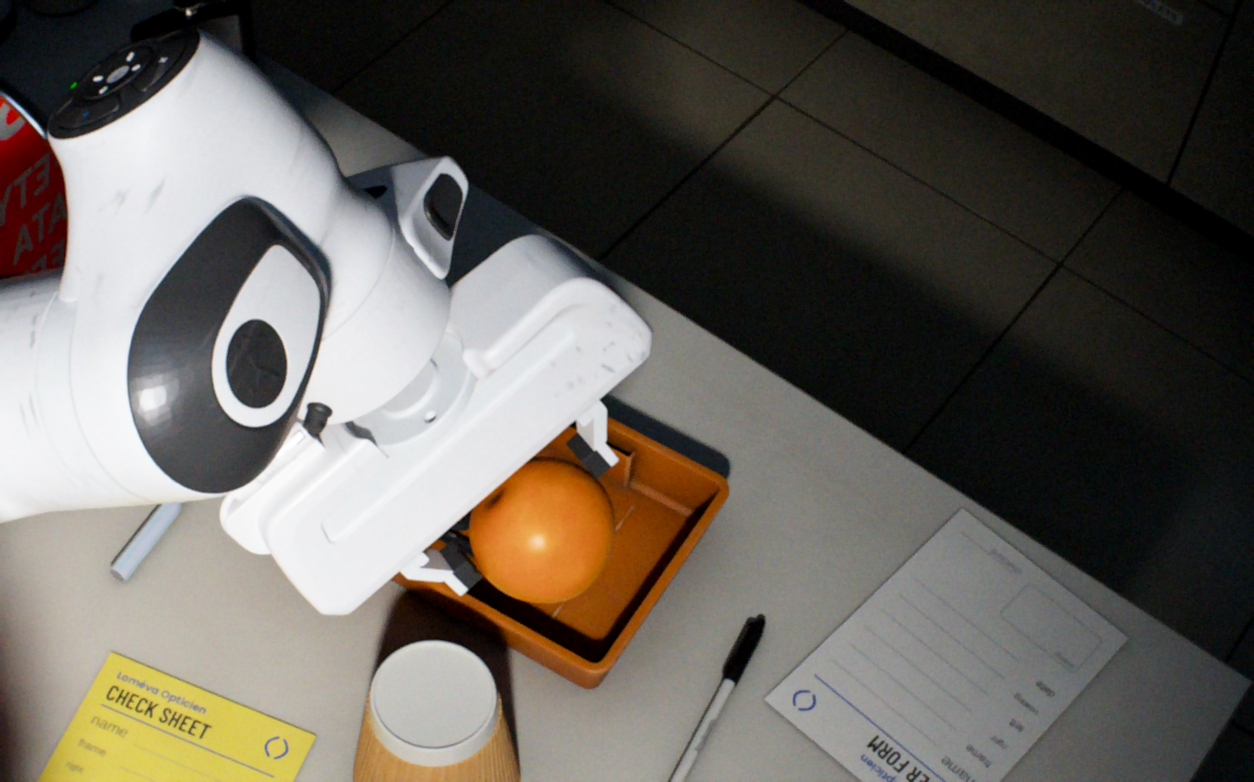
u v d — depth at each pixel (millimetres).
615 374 876
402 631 1227
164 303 664
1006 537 1303
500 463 871
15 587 1222
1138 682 1241
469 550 1258
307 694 1195
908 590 1270
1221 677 1247
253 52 1423
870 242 2460
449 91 2567
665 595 1258
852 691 1222
